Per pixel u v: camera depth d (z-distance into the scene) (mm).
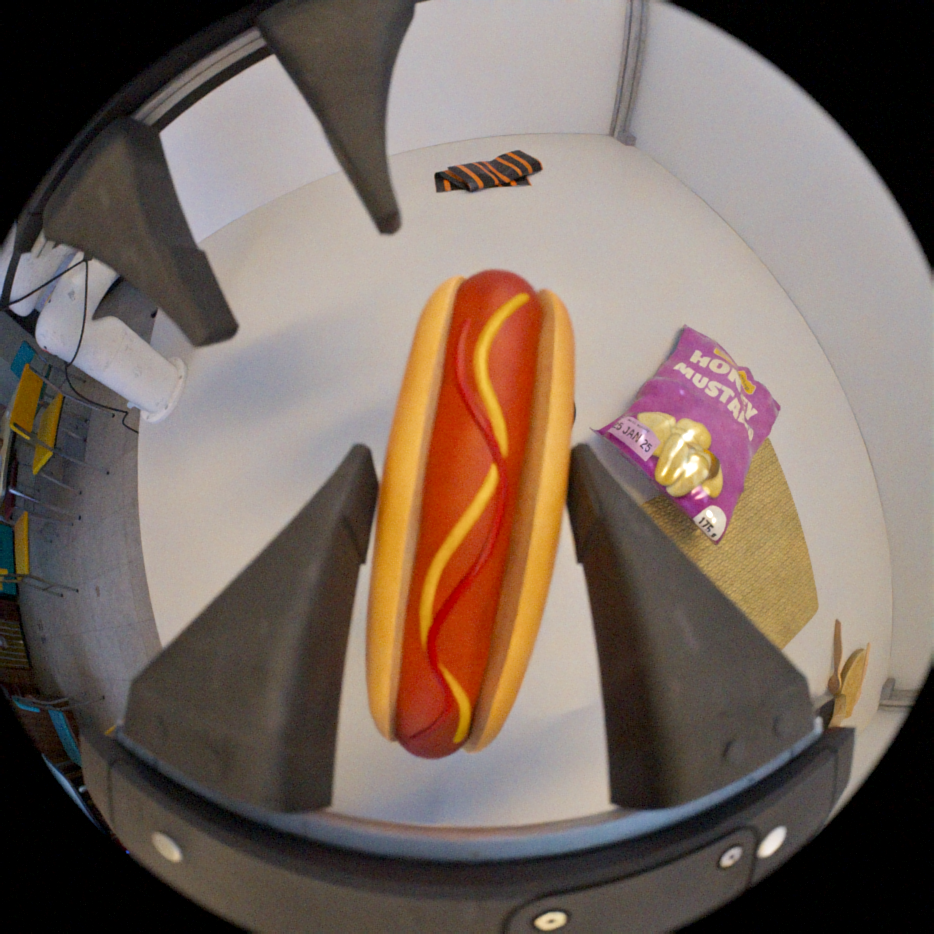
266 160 490
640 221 505
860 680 231
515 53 366
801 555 329
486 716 85
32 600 1112
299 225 550
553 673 331
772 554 336
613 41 287
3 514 1183
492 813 281
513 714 321
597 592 70
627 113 527
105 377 314
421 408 81
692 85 282
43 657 966
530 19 251
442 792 294
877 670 221
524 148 597
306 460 411
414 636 85
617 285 458
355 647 350
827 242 276
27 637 998
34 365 1706
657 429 306
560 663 334
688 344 380
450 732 84
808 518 345
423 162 590
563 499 86
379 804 289
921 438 186
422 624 83
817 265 335
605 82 444
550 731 312
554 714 317
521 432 85
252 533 390
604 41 294
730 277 464
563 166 566
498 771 300
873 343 269
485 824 276
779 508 351
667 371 356
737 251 487
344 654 66
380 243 508
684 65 238
